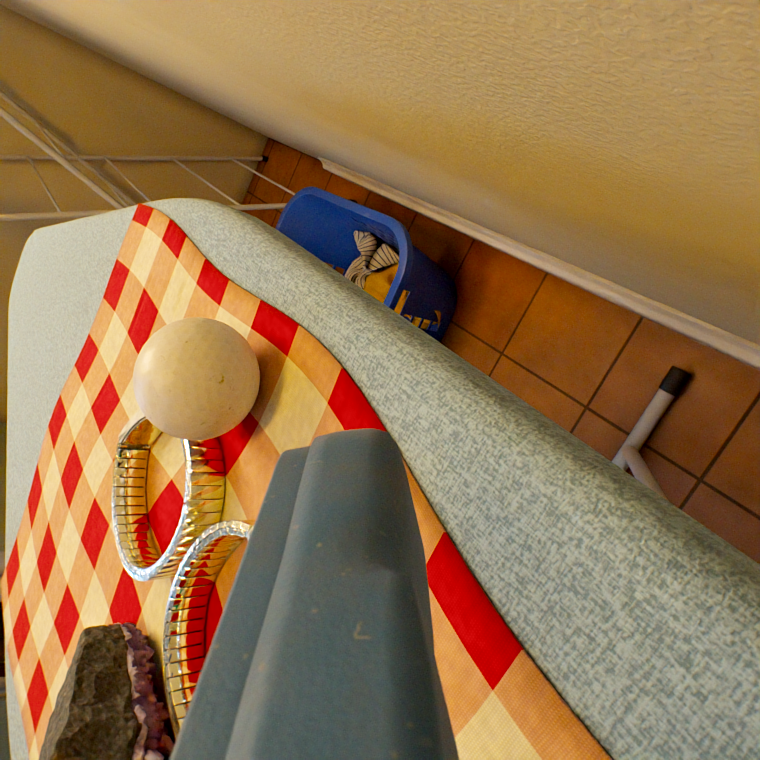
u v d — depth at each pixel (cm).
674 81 9.8
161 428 18.6
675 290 47.4
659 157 14.4
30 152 162.1
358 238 135.1
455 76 15.8
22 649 34.9
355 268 143.3
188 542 20.4
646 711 9.9
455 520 13.6
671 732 9.6
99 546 29.0
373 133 38.4
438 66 15.6
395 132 32.8
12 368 51.1
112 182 177.5
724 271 26.7
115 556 27.4
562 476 12.0
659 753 9.7
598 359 97.8
